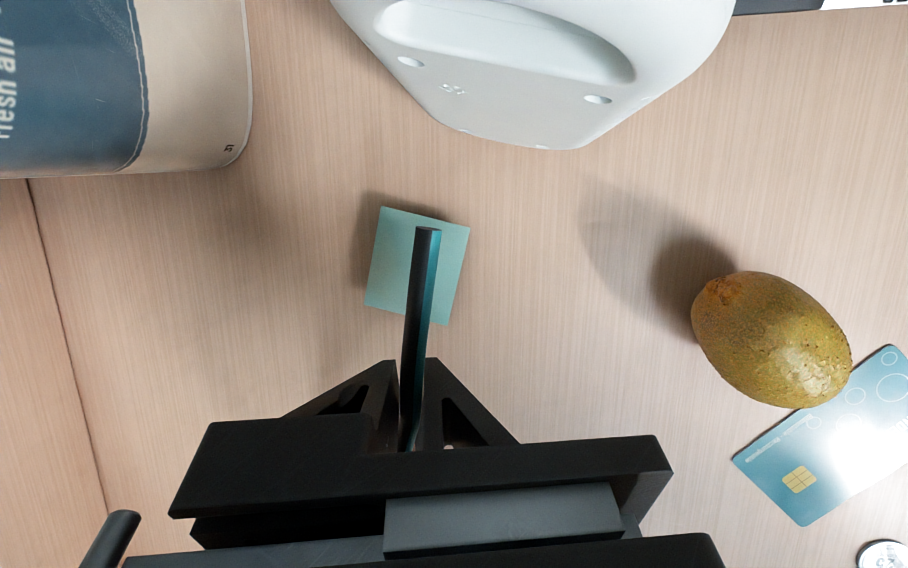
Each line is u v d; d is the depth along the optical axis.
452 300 0.179
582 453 0.074
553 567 0.060
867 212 0.164
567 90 0.075
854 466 0.188
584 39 0.066
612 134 0.165
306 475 0.070
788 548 0.203
